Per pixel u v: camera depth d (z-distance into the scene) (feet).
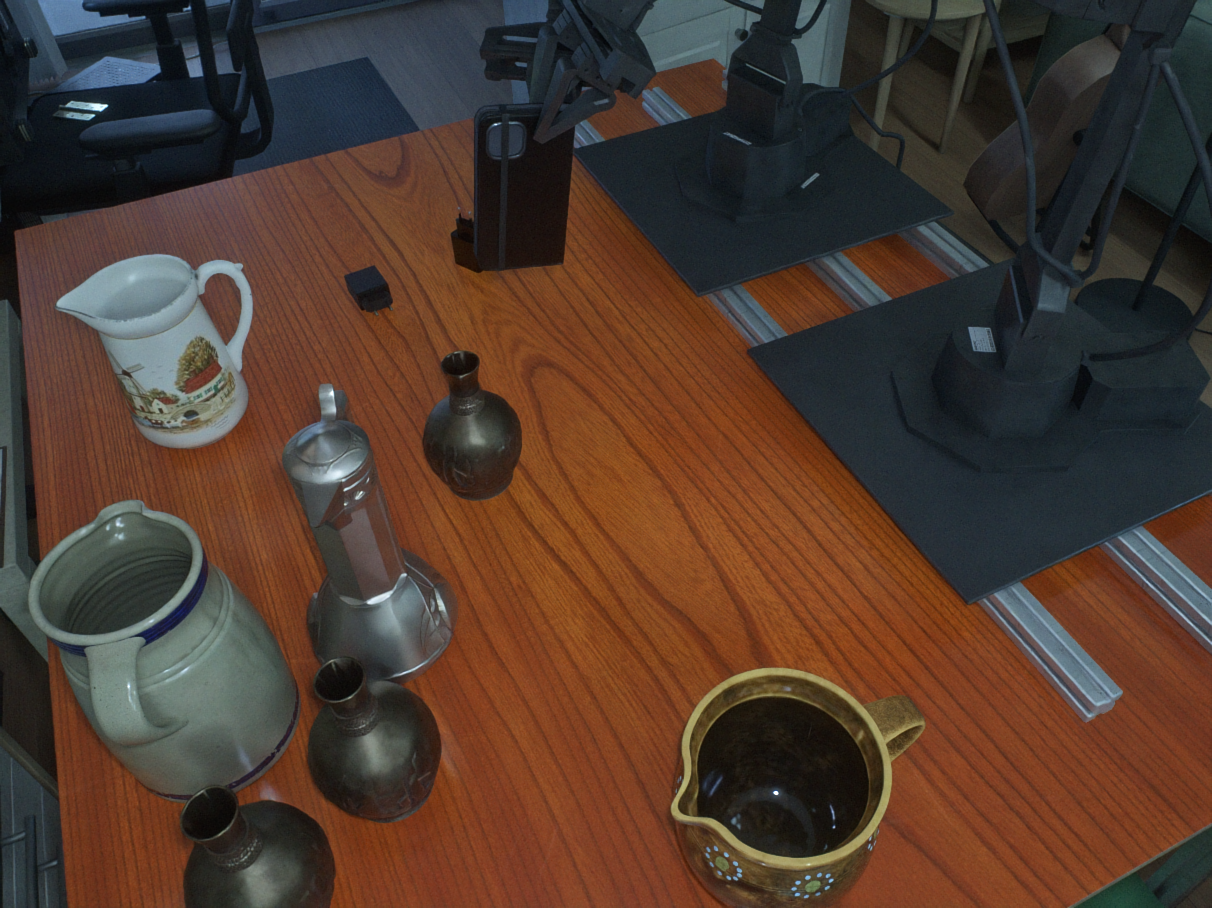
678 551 3.099
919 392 3.354
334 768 2.306
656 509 3.221
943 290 3.784
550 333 3.857
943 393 3.273
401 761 2.328
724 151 4.125
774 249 4.000
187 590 2.176
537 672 2.813
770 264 3.930
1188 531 3.098
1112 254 8.430
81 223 4.491
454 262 4.202
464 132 4.971
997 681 2.753
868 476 3.136
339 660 2.253
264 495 3.311
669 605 2.959
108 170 6.757
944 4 8.300
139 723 2.081
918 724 2.173
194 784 2.486
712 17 8.095
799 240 4.039
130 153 6.254
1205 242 8.512
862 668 2.793
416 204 4.523
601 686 2.777
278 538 3.180
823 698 2.235
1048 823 2.474
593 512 3.219
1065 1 2.247
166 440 3.356
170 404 3.253
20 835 3.844
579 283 4.075
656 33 7.872
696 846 2.126
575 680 2.792
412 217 4.450
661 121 4.930
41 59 11.041
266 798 2.576
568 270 4.139
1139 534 2.972
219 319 3.976
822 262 3.986
